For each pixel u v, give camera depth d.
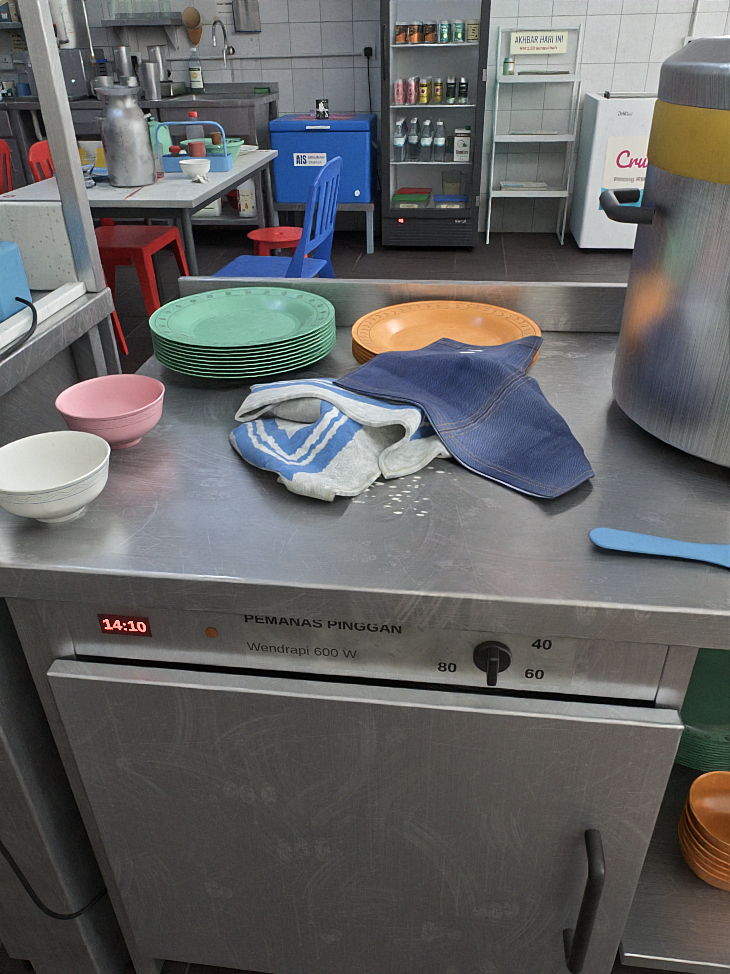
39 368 1.095
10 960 1.123
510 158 4.919
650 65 4.552
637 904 0.953
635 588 0.597
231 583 0.619
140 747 0.755
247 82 4.863
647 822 0.716
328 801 0.762
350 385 0.840
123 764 0.774
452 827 0.759
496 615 0.601
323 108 4.406
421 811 0.752
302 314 1.043
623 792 0.698
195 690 0.700
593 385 0.940
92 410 0.850
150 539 0.669
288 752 0.730
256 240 3.176
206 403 0.916
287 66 4.805
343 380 0.852
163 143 3.253
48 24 0.984
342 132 4.403
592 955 0.848
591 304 1.084
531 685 0.675
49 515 0.666
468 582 0.607
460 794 0.730
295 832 0.797
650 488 0.726
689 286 0.691
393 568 0.625
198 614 0.682
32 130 4.819
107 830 0.841
